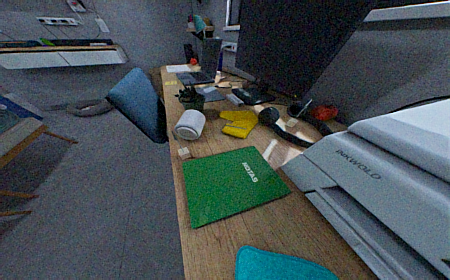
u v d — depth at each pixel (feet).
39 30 3.920
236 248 0.536
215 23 3.293
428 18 0.741
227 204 0.643
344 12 0.666
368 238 0.449
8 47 3.553
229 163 0.848
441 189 0.311
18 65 3.818
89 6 3.855
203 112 1.473
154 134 1.549
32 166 3.423
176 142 1.063
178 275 1.875
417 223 0.328
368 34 0.970
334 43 0.741
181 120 0.934
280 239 0.560
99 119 5.321
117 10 4.098
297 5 0.888
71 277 1.859
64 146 4.036
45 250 2.092
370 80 1.035
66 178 3.138
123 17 4.265
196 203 0.647
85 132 4.614
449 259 0.296
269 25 1.176
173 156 0.941
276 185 0.725
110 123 5.082
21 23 3.711
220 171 0.799
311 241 0.554
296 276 0.468
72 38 4.281
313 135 1.138
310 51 0.882
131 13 4.249
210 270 0.486
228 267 0.492
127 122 5.141
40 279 1.844
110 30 4.416
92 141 4.226
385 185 0.366
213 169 0.810
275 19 1.095
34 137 3.053
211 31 3.625
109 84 5.824
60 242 2.172
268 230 0.585
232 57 3.017
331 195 0.556
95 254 2.054
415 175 0.342
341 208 0.516
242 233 0.576
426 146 0.342
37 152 3.830
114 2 3.946
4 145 2.486
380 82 0.988
